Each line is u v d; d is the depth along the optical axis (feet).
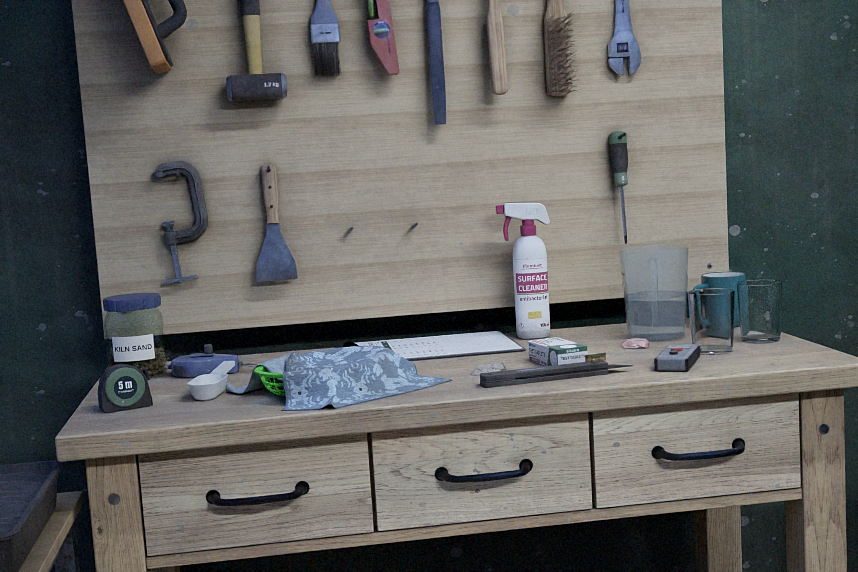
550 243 7.223
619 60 7.100
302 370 5.734
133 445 5.212
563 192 7.198
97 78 6.721
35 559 4.649
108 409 5.586
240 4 6.790
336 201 7.001
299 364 5.779
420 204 7.077
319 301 7.055
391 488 5.554
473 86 7.042
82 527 7.433
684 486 5.771
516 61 7.063
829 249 7.969
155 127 6.799
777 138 7.825
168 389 6.095
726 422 5.764
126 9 6.701
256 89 6.681
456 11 6.976
